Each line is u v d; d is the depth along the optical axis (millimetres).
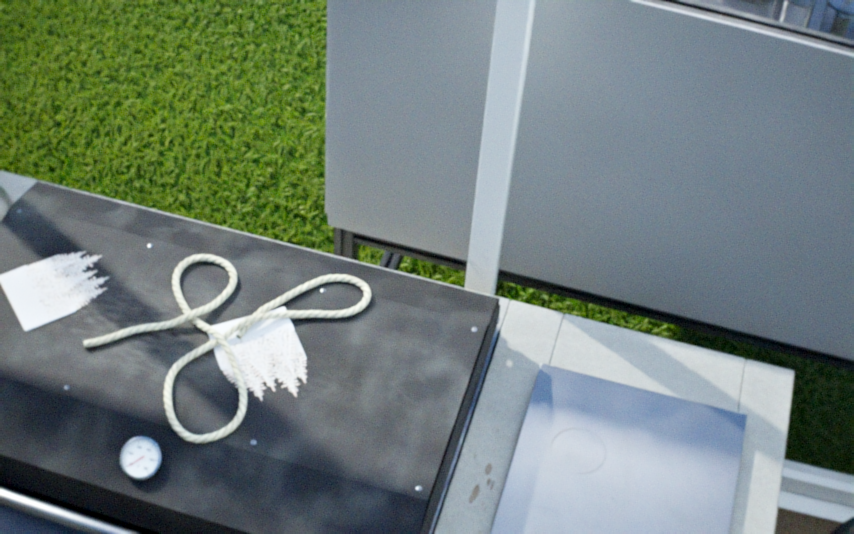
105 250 2098
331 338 2002
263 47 4160
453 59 2276
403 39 2277
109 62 4064
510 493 1960
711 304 2501
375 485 1821
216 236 2154
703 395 2142
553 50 2201
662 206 2368
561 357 2181
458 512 1957
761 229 2336
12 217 2137
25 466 1871
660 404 2096
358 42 2310
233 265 2094
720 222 2354
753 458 2057
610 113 2258
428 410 1918
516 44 1990
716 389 2152
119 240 2116
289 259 2125
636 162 2316
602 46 2166
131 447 1854
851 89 2075
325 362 1968
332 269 2116
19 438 1874
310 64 4120
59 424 1877
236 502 1825
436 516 1944
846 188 2216
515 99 2065
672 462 2017
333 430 1882
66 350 1950
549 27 2171
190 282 2062
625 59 2171
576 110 2275
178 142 3836
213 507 1825
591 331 2225
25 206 2157
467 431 2090
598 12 2122
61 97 3927
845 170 2190
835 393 3314
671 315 2589
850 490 2507
